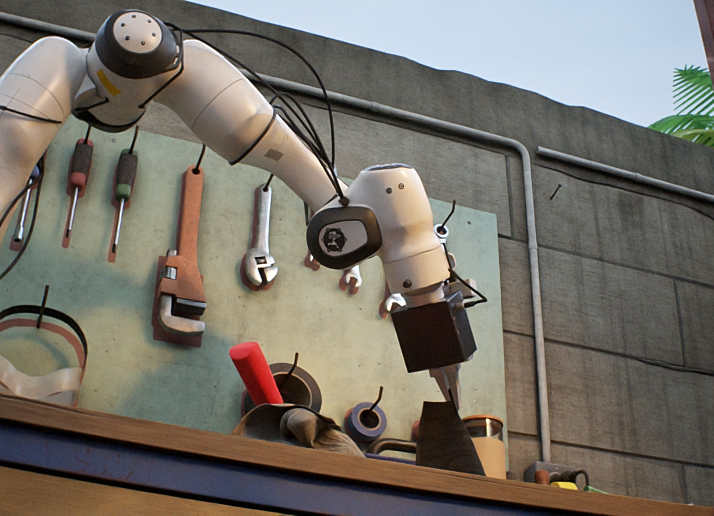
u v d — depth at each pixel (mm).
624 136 2506
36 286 1776
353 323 1957
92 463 1079
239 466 1133
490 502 1215
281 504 1129
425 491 1189
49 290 1781
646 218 2403
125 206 1909
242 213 1988
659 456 2098
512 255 2212
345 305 1970
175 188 1964
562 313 2185
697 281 2365
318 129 2195
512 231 2248
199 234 1935
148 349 1793
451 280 1684
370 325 1968
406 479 1184
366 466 1175
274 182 2047
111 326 1790
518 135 2383
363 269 2021
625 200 2407
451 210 2163
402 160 2231
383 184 1552
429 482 1192
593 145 2454
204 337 1841
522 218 2271
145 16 1514
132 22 1495
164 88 1577
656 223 2407
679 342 2260
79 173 1869
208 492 1107
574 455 2031
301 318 1925
